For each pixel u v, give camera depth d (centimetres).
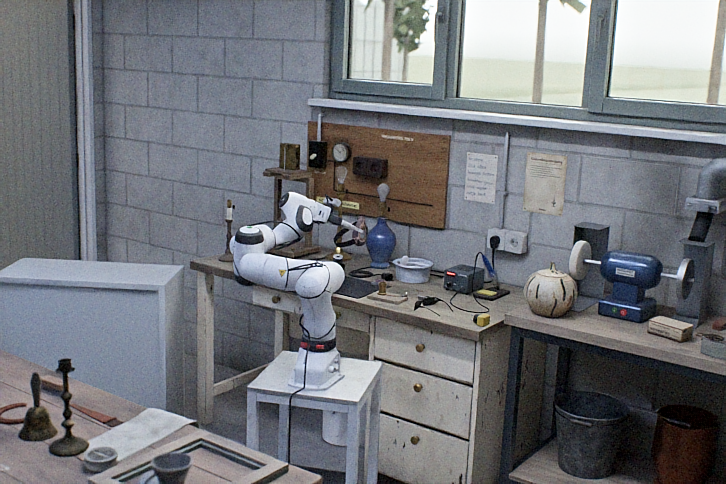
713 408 345.2
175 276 401.2
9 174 573.7
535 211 377.0
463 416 339.5
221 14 465.3
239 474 215.1
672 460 321.2
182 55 486.6
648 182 346.9
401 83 409.5
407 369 352.8
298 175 419.1
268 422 432.3
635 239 353.4
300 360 303.3
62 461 217.6
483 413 340.9
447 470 347.7
